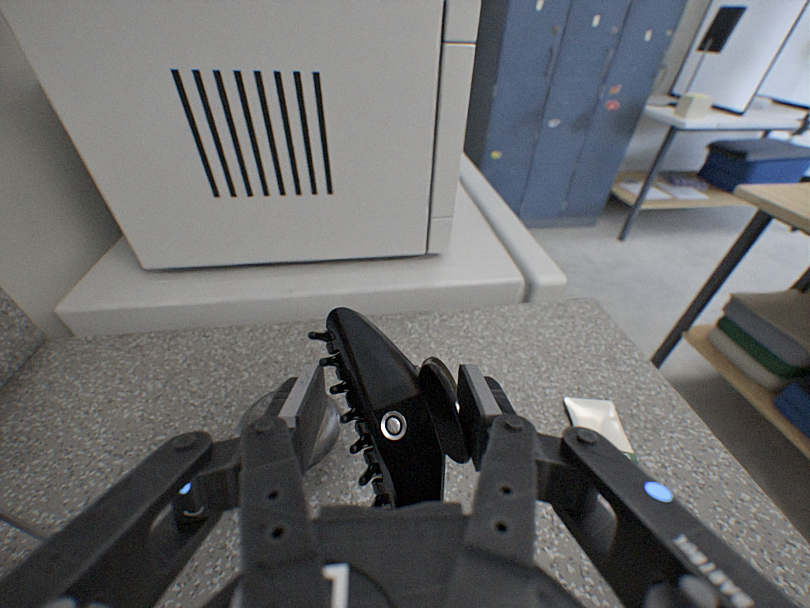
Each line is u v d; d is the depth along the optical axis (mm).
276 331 359
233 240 386
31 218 373
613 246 2338
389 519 72
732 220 2704
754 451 1253
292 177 352
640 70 1897
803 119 1929
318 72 299
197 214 362
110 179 329
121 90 288
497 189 2221
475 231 515
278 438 94
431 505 77
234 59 286
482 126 2052
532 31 1711
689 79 2255
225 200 357
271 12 271
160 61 279
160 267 394
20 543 214
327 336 149
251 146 329
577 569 213
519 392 311
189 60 282
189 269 419
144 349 335
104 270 412
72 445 262
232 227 376
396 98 321
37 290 374
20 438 264
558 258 2200
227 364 325
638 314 1811
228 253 395
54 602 56
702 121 1855
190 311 384
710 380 1494
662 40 1820
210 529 93
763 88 2364
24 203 367
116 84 285
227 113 309
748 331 1172
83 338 343
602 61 1842
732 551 66
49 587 58
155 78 286
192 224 368
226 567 208
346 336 141
